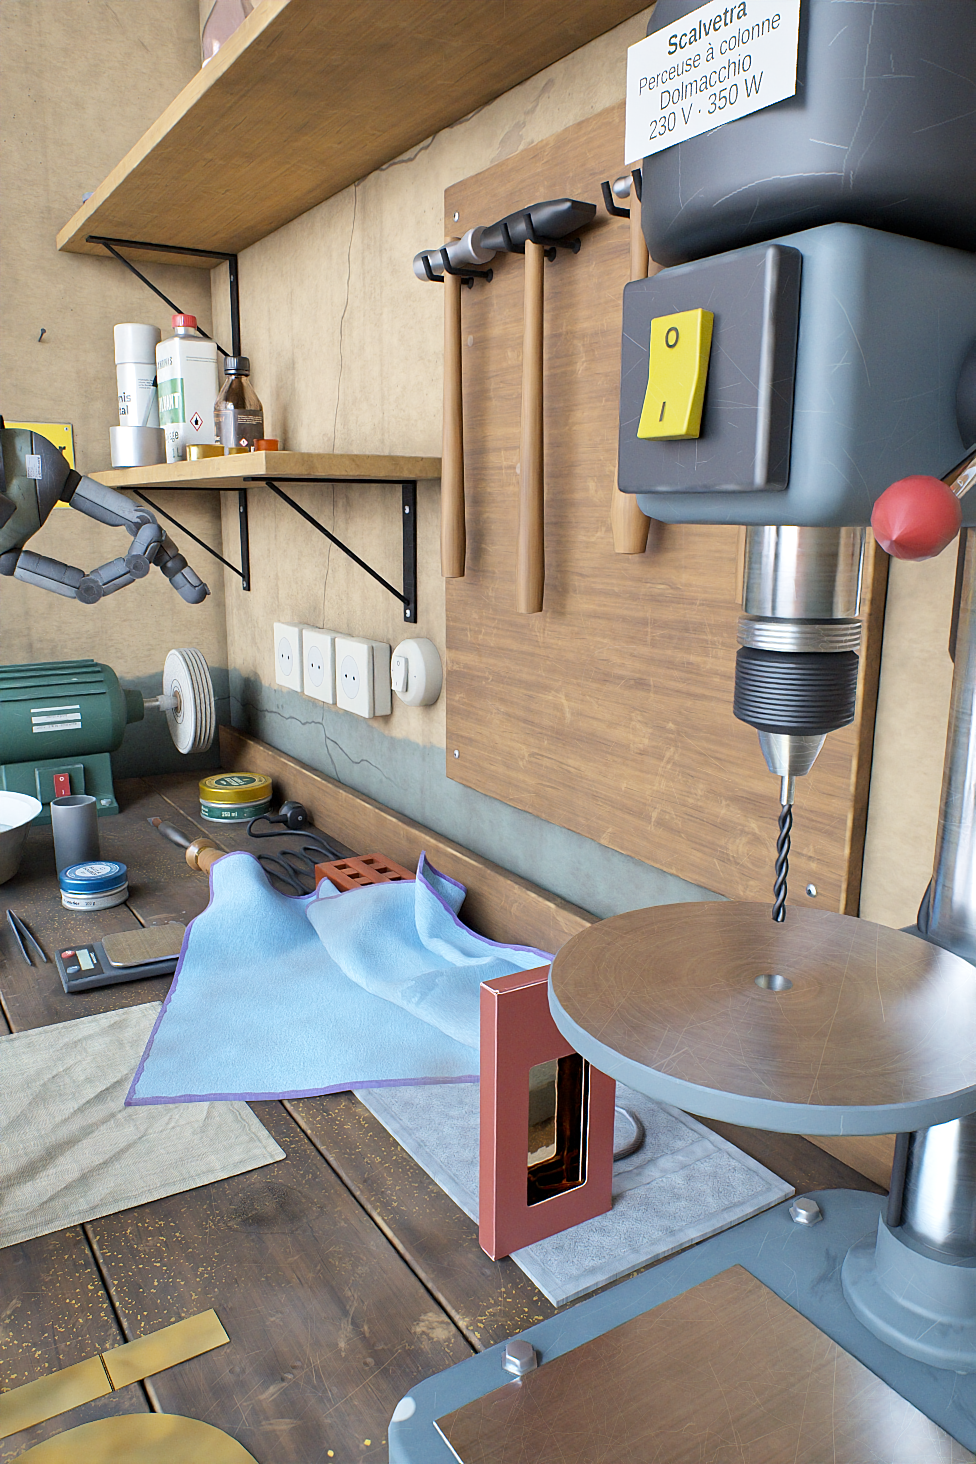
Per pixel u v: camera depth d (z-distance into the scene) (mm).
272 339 1373
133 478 1284
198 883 1160
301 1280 562
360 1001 872
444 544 940
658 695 776
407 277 1056
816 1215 562
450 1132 690
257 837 1322
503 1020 541
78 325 1466
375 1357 510
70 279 1449
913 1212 484
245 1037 814
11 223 1398
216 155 1039
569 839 924
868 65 271
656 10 318
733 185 295
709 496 330
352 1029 819
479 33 769
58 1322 530
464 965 880
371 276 1121
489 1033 546
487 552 953
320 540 1312
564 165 799
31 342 1438
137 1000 883
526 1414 438
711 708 730
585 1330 486
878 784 639
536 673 908
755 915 455
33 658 1517
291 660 1349
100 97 1426
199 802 1482
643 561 773
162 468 1173
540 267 796
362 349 1158
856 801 638
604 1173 603
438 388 1029
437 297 1011
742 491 303
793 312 289
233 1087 742
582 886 916
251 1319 534
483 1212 574
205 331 1560
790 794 372
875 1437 426
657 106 315
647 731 791
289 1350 514
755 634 352
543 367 850
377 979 890
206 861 1051
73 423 1486
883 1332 478
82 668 1411
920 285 297
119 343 1428
